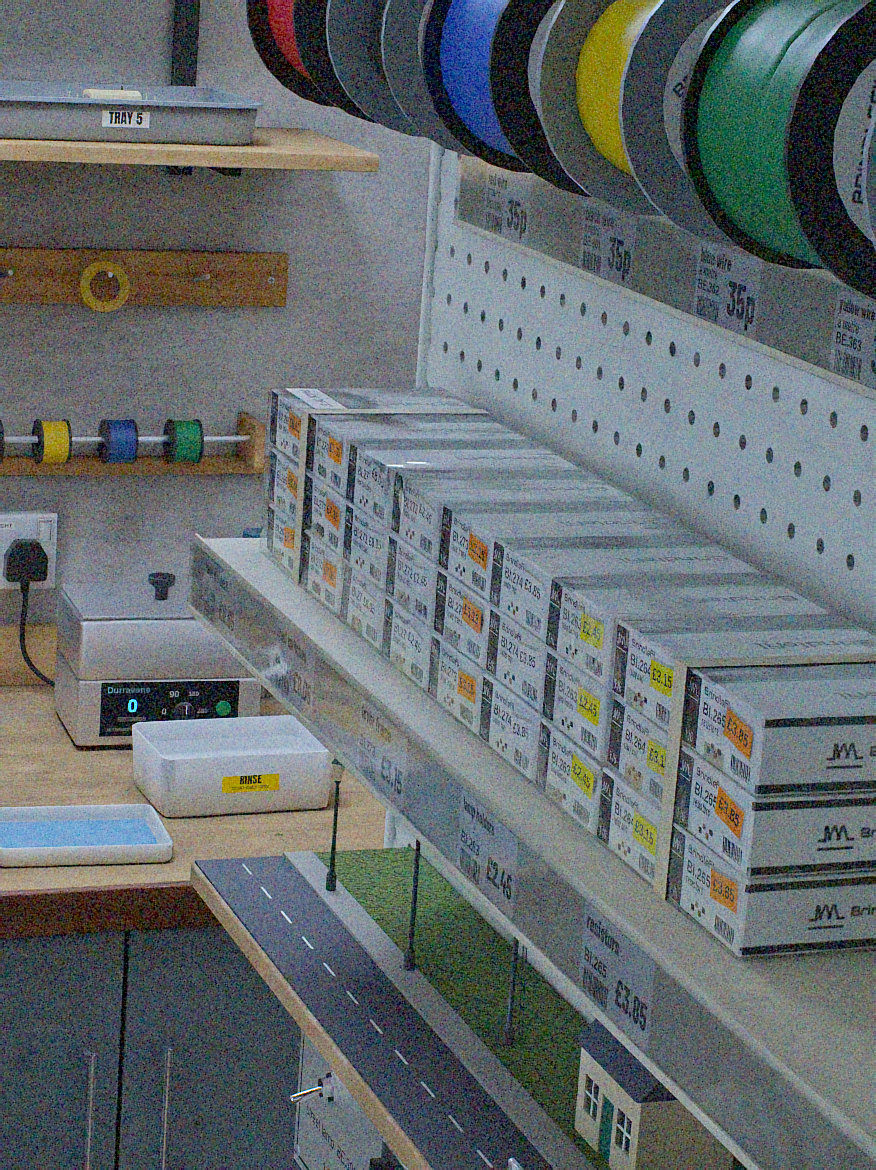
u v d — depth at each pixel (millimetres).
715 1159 1202
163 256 3271
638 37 990
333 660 1285
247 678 3160
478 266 1478
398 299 3400
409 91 1229
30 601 3341
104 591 3193
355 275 3375
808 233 889
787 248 936
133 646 3111
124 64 3221
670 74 996
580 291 1357
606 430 1332
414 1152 1222
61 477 3316
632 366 1303
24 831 2849
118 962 2780
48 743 3146
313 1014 1354
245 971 2828
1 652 3326
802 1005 946
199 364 3338
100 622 3096
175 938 2794
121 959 2780
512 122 1115
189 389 3342
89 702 3113
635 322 1299
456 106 1178
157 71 3236
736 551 1209
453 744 1193
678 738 1018
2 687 3334
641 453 1302
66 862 2780
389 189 3362
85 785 3018
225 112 3051
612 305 1323
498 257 1452
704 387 1235
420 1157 1216
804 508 1152
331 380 3397
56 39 3189
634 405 1302
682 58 996
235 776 2944
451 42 1163
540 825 1101
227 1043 2841
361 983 1391
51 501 3320
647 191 1004
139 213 3269
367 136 3337
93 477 3329
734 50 934
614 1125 1208
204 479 3375
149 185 3265
